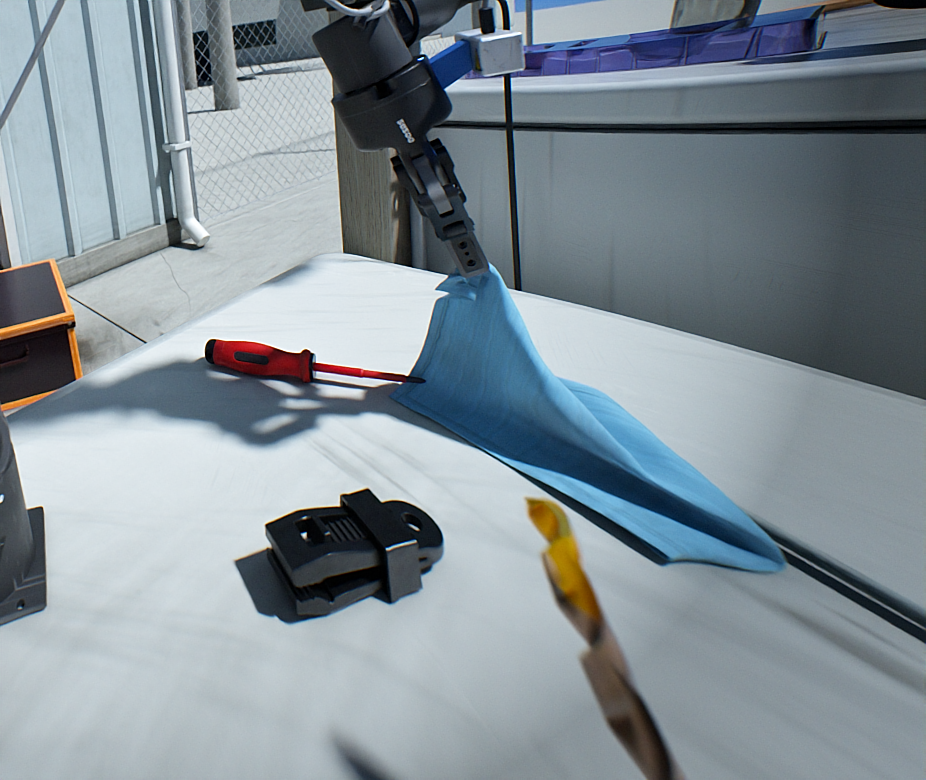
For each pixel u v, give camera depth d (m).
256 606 0.307
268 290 0.717
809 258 0.583
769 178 0.579
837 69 0.556
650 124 0.626
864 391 0.480
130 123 2.501
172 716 0.273
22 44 2.160
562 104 0.665
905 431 0.451
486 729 0.273
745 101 0.575
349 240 0.861
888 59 0.558
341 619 0.298
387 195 0.791
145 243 2.566
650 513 0.351
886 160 0.554
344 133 0.829
